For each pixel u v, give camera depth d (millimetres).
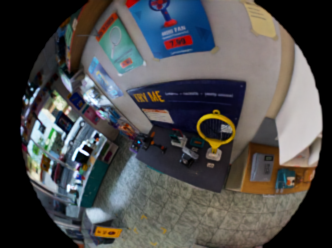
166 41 293
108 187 1763
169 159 806
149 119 1023
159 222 1028
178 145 819
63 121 1287
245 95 349
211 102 481
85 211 1324
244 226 494
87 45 343
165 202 1258
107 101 1127
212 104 489
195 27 198
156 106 749
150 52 370
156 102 702
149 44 326
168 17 183
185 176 668
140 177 1703
